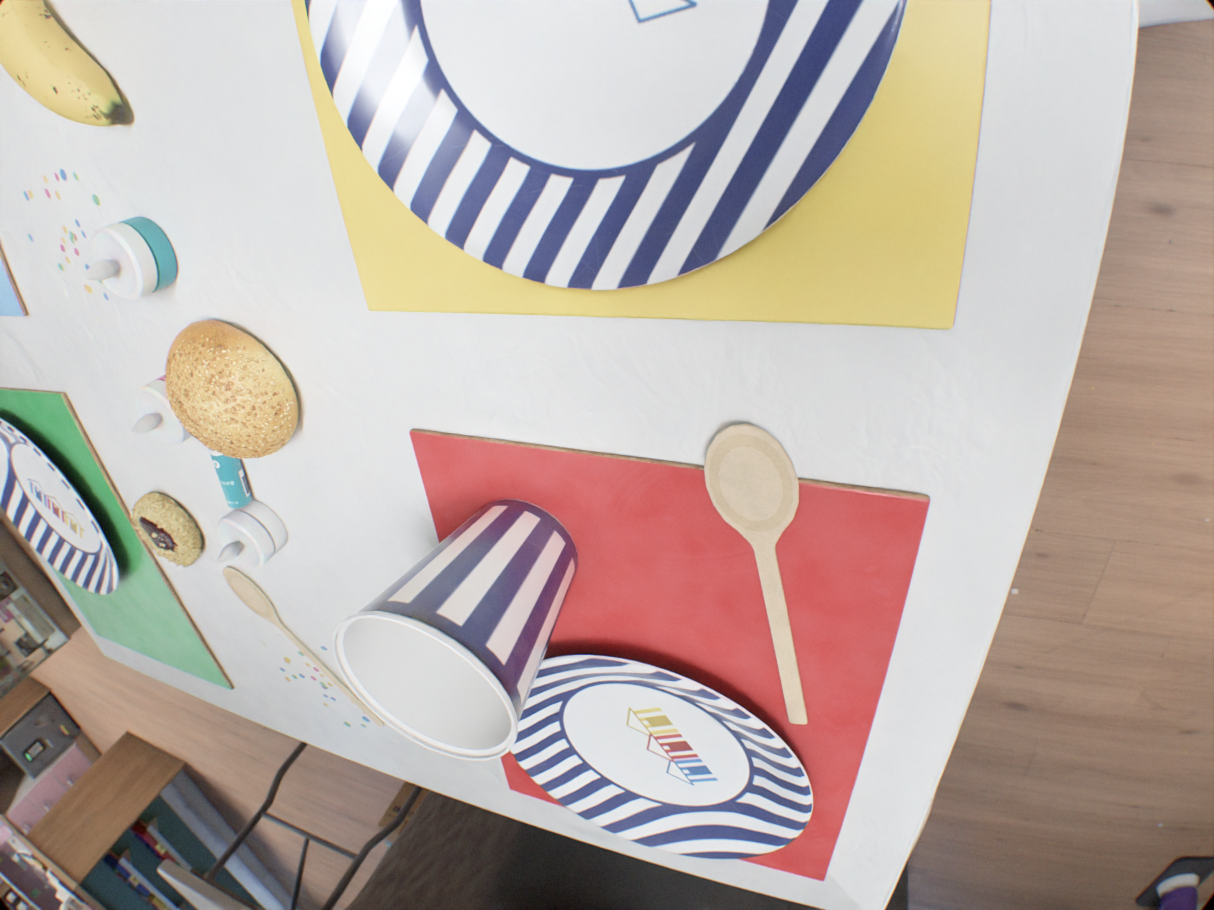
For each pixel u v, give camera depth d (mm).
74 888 2786
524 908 611
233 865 4003
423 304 254
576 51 185
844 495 232
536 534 273
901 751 298
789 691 293
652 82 183
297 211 256
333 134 228
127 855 3216
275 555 402
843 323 201
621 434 258
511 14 185
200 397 286
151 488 420
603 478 268
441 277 244
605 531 283
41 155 294
